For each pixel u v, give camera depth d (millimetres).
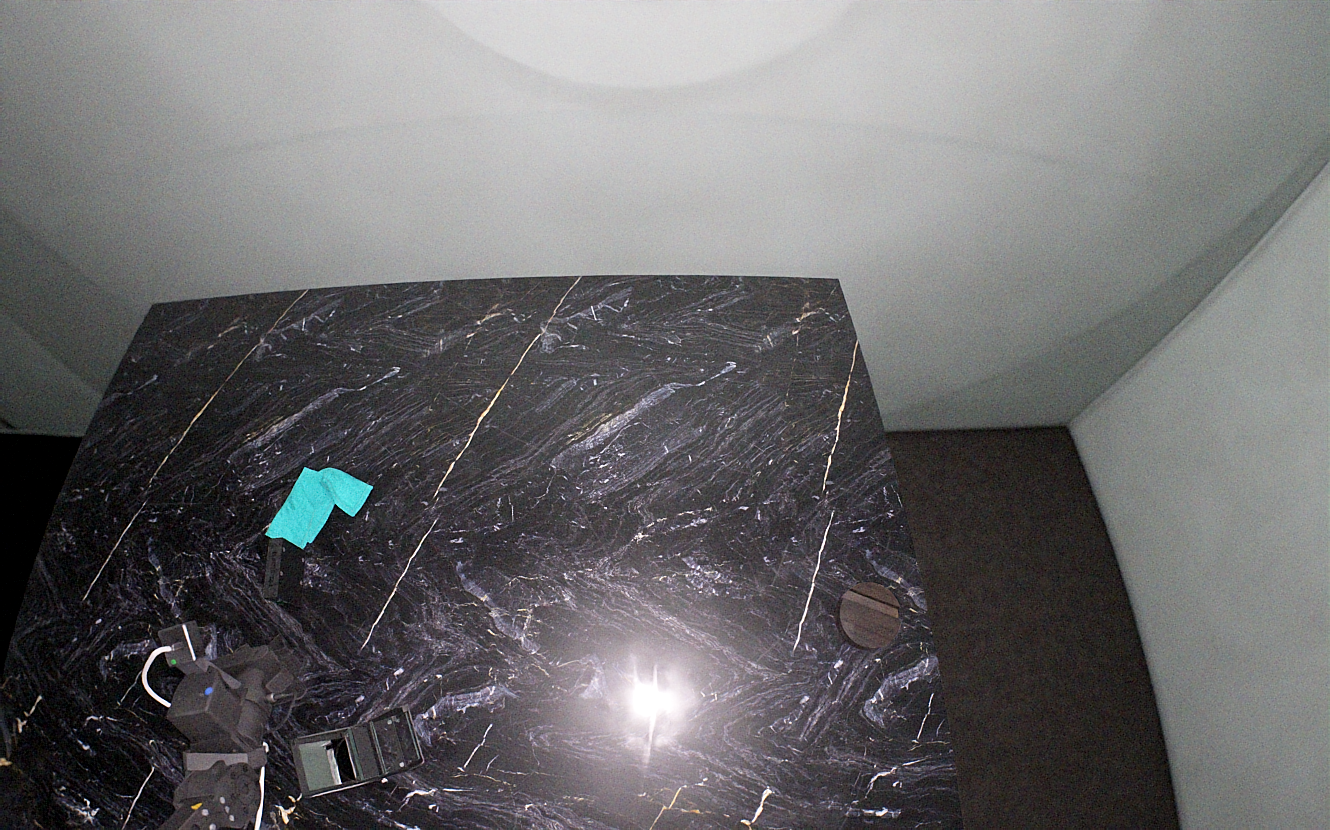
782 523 823
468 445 872
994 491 1831
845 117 892
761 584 768
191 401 885
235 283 1147
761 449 893
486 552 775
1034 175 975
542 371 961
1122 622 1538
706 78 831
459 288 1067
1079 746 1311
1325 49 568
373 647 681
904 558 794
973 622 1562
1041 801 1226
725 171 999
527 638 709
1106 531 1740
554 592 748
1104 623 1540
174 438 836
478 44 752
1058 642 1512
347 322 1008
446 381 940
